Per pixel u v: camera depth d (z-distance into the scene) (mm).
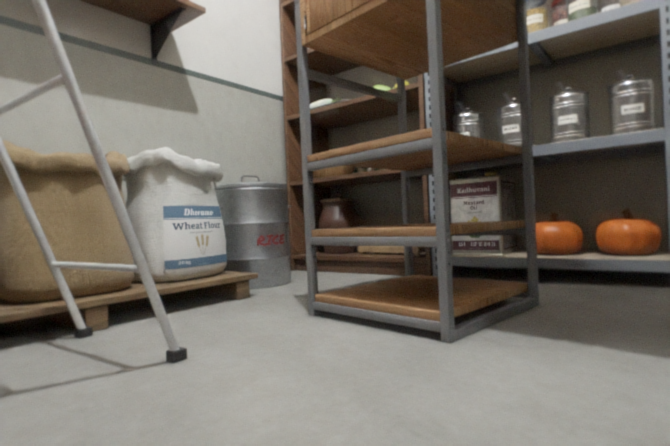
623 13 1459
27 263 1124
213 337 1060
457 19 1119
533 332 978
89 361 908
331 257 2290
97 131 1677
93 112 1667
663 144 1698
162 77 1902
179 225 1472
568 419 563
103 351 979
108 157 1316
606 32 1655
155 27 1855
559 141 1677
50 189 1168
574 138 1643
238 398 679
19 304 1147
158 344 1018
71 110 1605
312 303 1249
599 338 911
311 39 1208
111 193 783
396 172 2027
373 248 2158
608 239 1589
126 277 1312
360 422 580
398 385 703
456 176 2205
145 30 1846
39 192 1155
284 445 529
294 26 2539
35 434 587
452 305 931
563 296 1377
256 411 629
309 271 1254
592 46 1790
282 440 541
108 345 1029
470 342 923
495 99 2113
